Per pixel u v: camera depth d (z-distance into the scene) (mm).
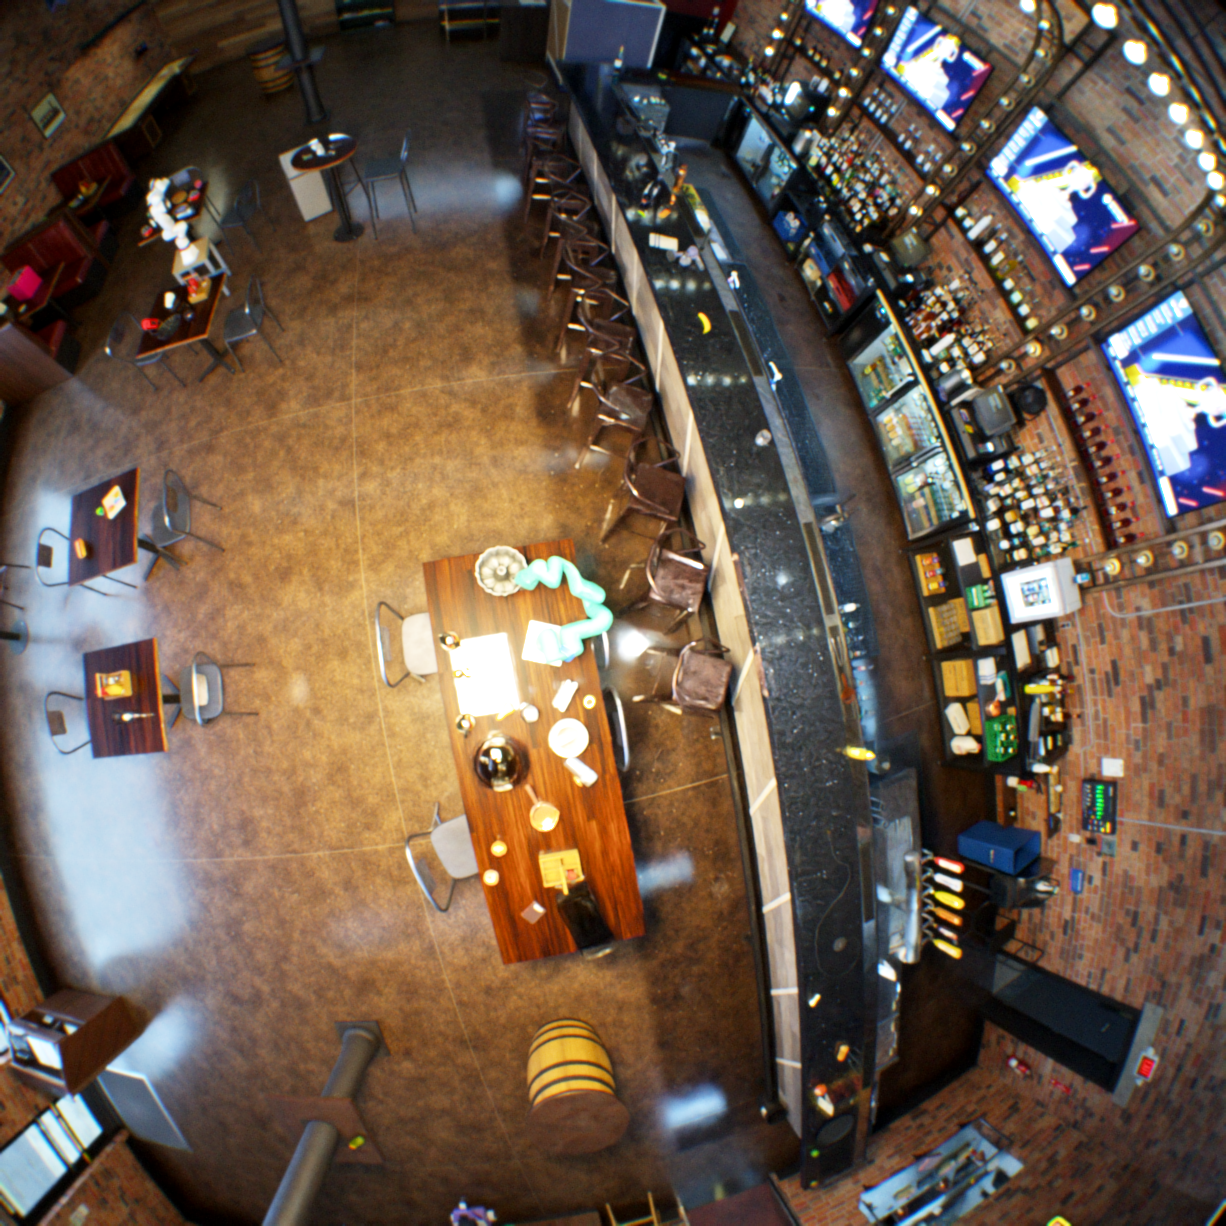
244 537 3218
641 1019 3073
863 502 4027
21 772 2525
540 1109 2050
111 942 2458
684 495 3739
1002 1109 2348
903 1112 3030
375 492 3418
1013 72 1351
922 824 3642
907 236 2930
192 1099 2256
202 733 2954
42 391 3000
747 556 2586
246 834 2894
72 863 2512
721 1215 2692
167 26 2651
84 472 3031
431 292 3750
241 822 2903
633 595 3573
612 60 4133
